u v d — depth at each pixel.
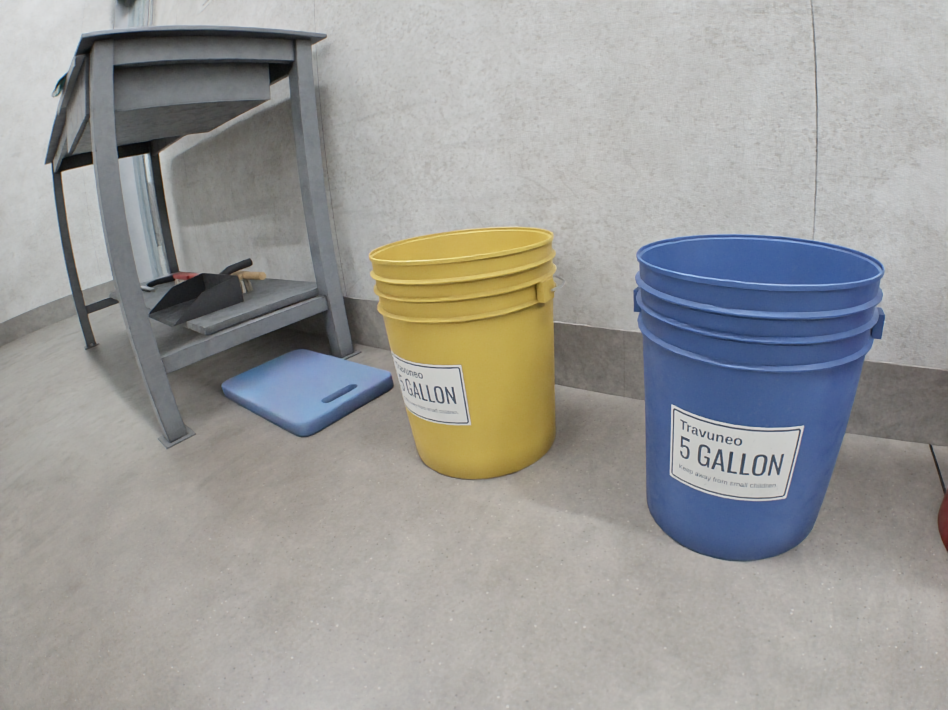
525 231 0.835
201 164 1.619
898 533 0.517
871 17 0.531
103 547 0.510
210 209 1.674
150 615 0.417
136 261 2.656
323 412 0.899
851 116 0.604
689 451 0.511
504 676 0.407
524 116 0.875
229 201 1.561
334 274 1.208
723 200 0.752
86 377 1.205
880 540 0.514
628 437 0.829
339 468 0.770
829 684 0.346
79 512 0.573
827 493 0.623
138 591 0.449
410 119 1.010
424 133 1.004
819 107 0.624
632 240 0.857
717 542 0.529
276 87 1.220
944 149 0.546
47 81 1.699
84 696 0.247
